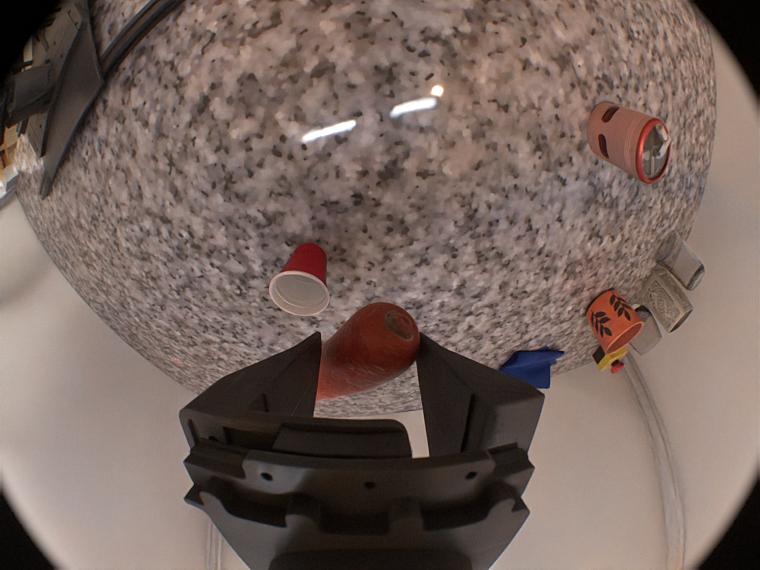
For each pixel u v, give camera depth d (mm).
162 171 165
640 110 109
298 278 247
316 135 167
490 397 58
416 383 474
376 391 497
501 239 239
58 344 200
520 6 79
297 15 96
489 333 359
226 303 298
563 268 268
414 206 214
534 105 141
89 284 258
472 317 329
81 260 219
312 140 170
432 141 172
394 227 229
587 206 203
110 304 298
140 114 119
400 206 214
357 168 188
